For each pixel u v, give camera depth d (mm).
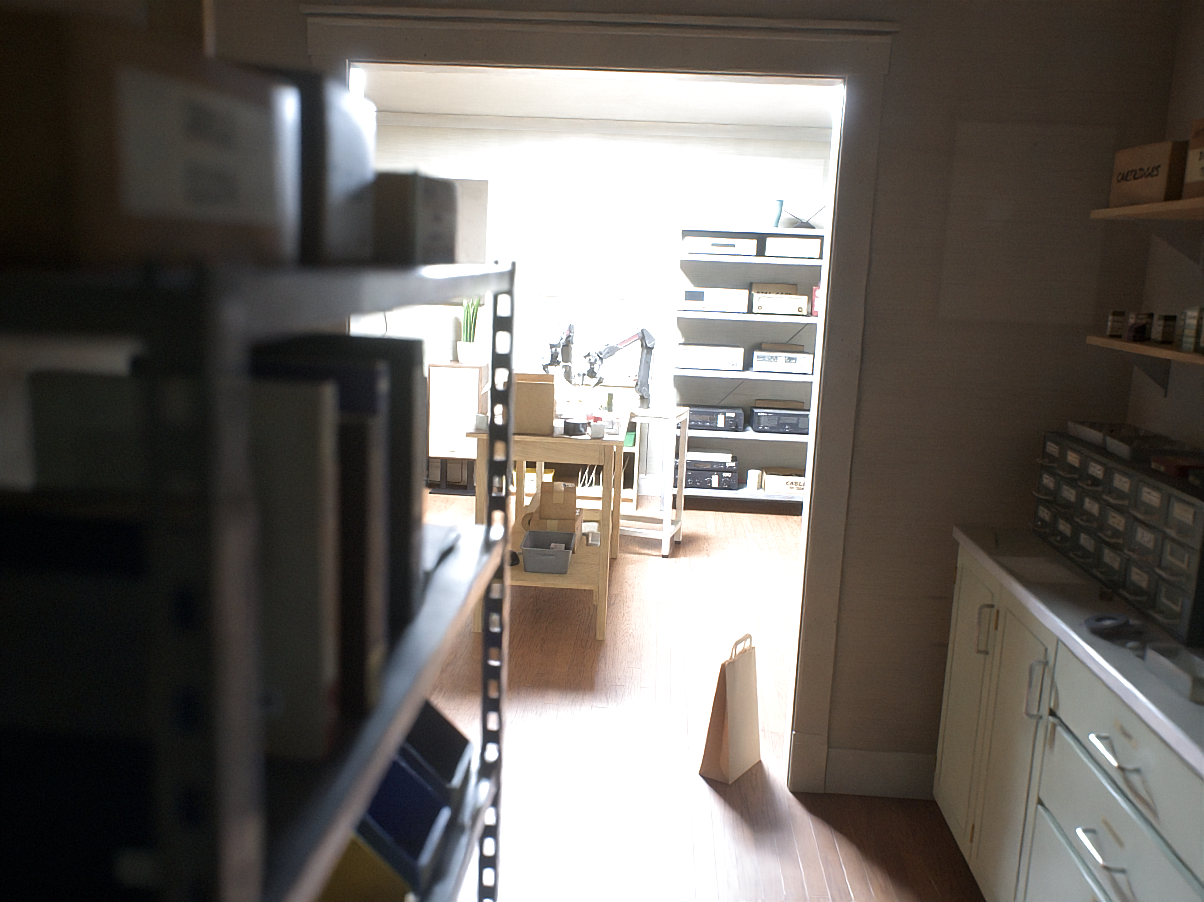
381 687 924
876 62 2915
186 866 528
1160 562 2166
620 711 3831
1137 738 1843
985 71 2919
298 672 797
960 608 2922
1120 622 2077
